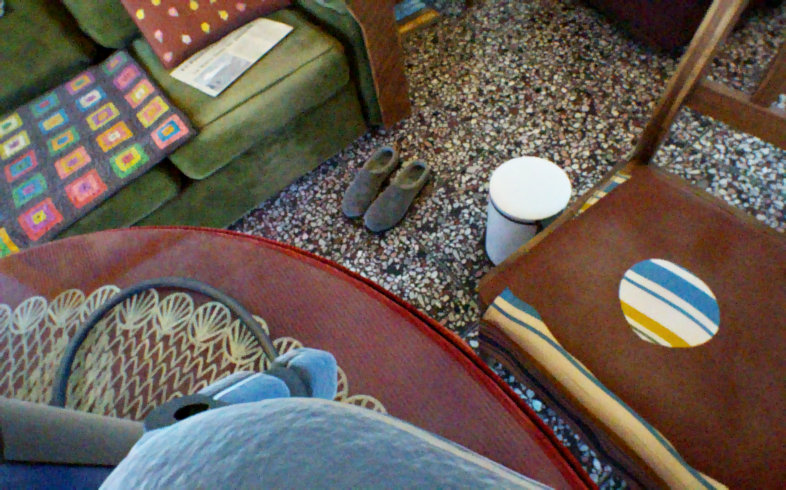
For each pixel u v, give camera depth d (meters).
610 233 0.588
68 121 1.048
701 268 0.539
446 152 1.333
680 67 0.540
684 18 1.214
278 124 1.064
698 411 0.456
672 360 0.489
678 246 0.559
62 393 0.288
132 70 1.115
